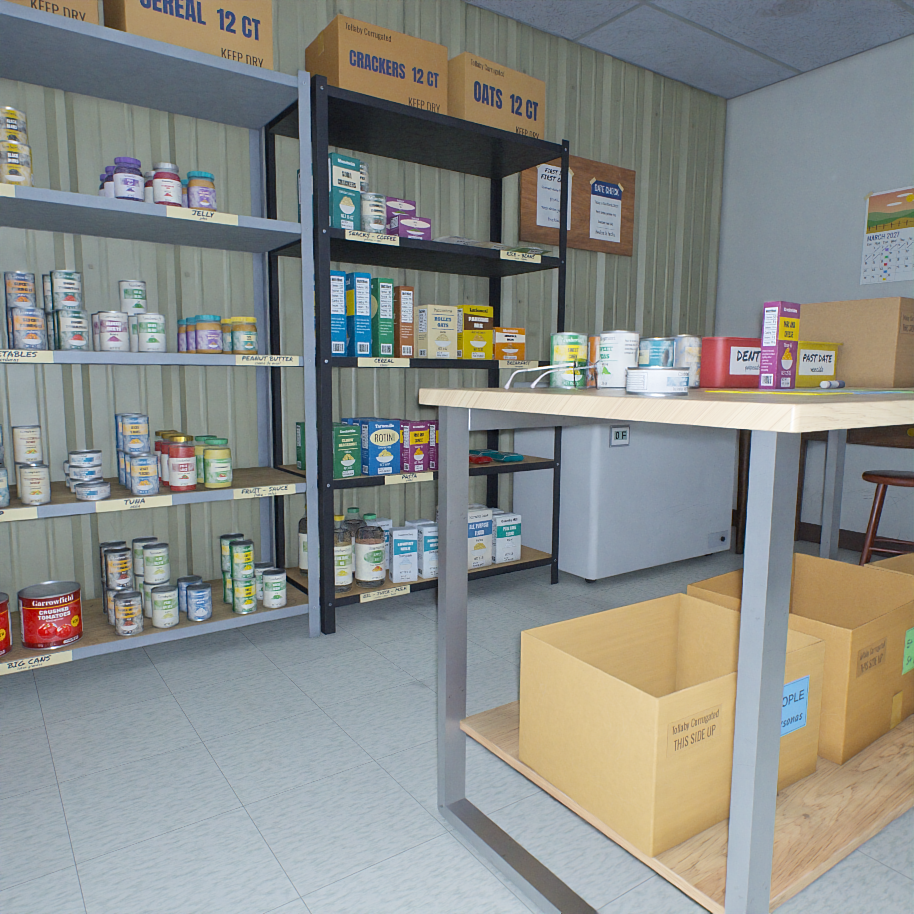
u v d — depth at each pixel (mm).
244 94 2203
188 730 1750
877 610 1611
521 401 1091
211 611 2212
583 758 1115
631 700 1019
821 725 1274
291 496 2785
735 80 3746
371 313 2437
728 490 3373
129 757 1627
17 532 2265
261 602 2354
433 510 3181
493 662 2171
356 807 1445
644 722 1000
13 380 2216
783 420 742
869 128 3406
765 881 867
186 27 2018
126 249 2359
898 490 3402
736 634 1346
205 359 2071
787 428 739
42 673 2074
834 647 1245
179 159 2422
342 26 2287
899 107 3294
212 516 2616
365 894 1206
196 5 2027
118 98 2245
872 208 3414
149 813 1422
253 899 1193
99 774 1558
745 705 830
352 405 2895
